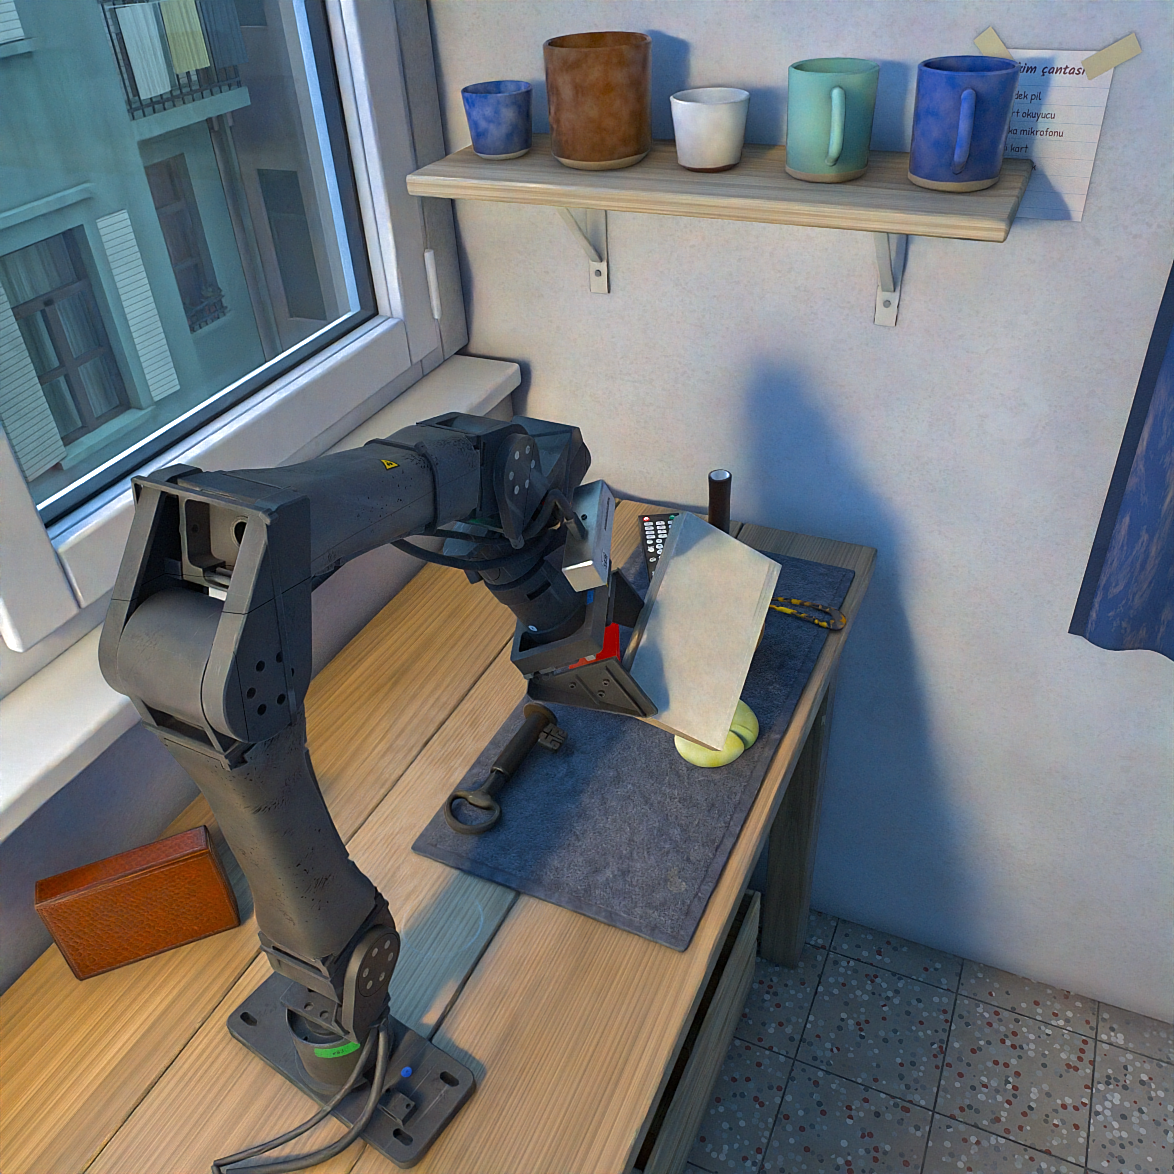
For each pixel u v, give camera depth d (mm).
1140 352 1025
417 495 610
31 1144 703
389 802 944
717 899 839
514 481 687
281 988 781
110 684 521
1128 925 1447
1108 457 1097
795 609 1137
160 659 494
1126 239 975
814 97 893
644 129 1003
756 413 1248
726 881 852
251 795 542
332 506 541
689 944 806
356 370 1123
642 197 947
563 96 976
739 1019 1563
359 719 1036
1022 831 1434
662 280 1203
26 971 816
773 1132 1425
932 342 1109
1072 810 1377
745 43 1021
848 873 1633
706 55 1043
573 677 805
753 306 1173
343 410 1117
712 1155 1405
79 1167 689
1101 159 947
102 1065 748
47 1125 713
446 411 1208
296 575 504
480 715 1032
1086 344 1043
